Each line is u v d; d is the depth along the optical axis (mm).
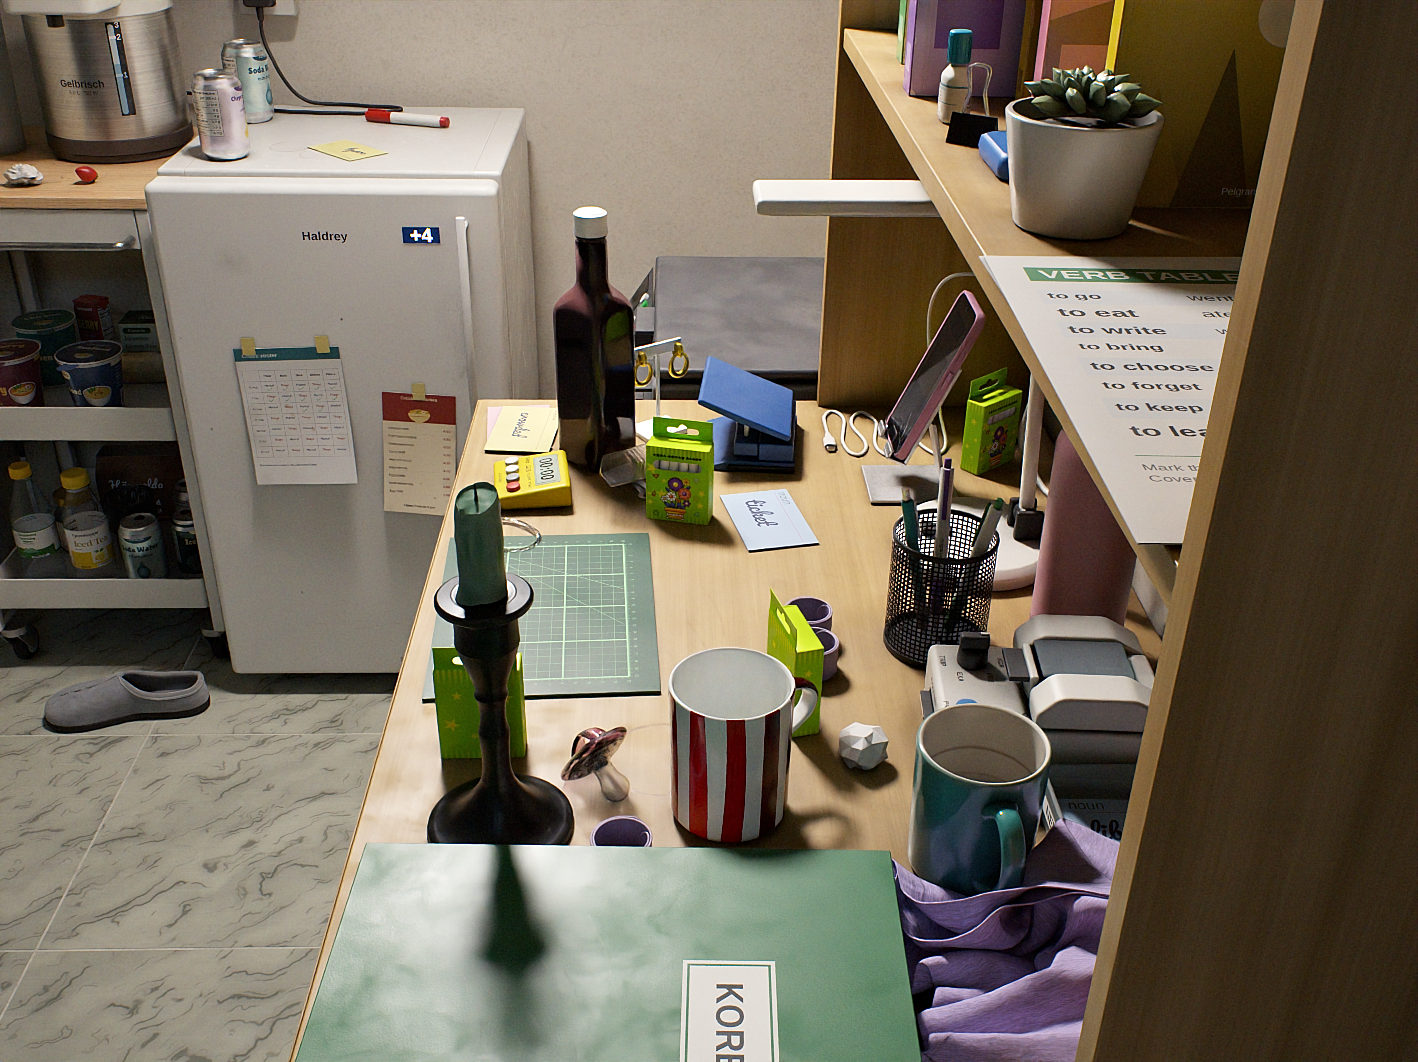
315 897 1875
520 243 2185
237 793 2055
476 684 848
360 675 2319
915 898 834
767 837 910
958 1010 753
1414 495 414
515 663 938
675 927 781
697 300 1709
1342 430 403
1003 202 817
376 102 2288
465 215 1889
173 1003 1714
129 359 2260
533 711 1023
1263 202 380
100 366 2099
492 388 2014
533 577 1181
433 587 1170
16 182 1950
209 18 2216
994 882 844
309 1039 709
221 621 2268
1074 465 1008
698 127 2326
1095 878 820
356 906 790
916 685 1061
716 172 2364
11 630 2273
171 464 2447
